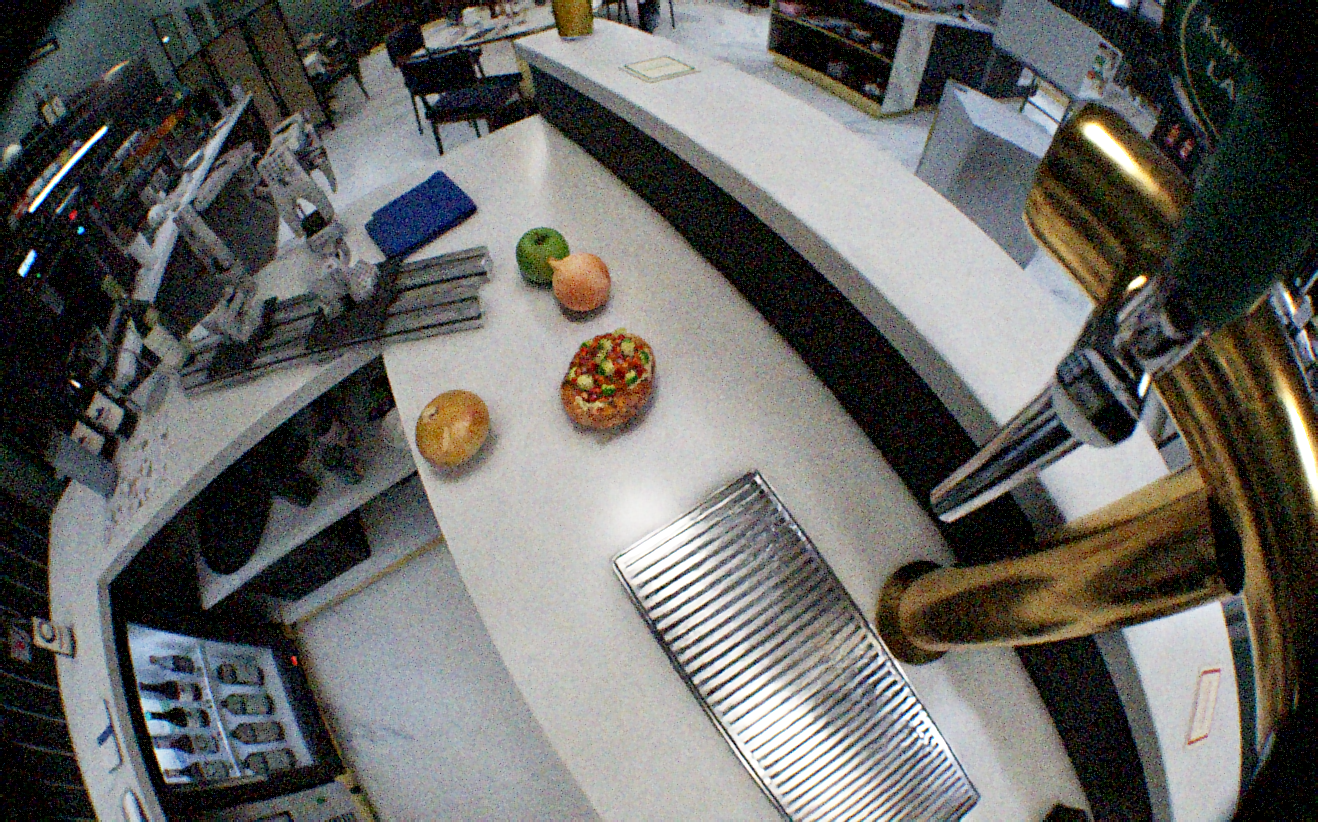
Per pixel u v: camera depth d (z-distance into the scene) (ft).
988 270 1.124
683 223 2.037
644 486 1.576
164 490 1.655
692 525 1.494
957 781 0.923
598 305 1.851
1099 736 0.731
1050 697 1.005
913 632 1.146
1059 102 11.141
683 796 1.102
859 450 1.584
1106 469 0.808
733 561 1.350
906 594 1.239
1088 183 0.284
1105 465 0.813
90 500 1.639
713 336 1.836
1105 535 0.482
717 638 1.250
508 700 3.736
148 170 3.227
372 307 1.852
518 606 1.411
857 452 1.581
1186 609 0.273
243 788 1.726
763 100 1.591
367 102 10.640
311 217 1.601
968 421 1.003
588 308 1.843
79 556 1.415
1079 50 4.111
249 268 5.672
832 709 1.120
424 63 4.962
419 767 3.368
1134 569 0.387
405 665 3.876
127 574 2.594
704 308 1.902
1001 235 4.075
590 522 1.530
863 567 1.396
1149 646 0.558
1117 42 7.206
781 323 1.776
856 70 8.455
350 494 3.007
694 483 1.571
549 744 3.534
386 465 3.099
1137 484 0.771
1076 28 3.745
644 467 1.607
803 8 7.589
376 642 3.978
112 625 1.333
